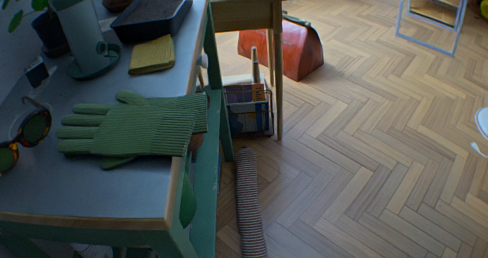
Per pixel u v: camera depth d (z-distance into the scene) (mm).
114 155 351
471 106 1497
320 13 2414
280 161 1371
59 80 523
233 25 1050
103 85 486
